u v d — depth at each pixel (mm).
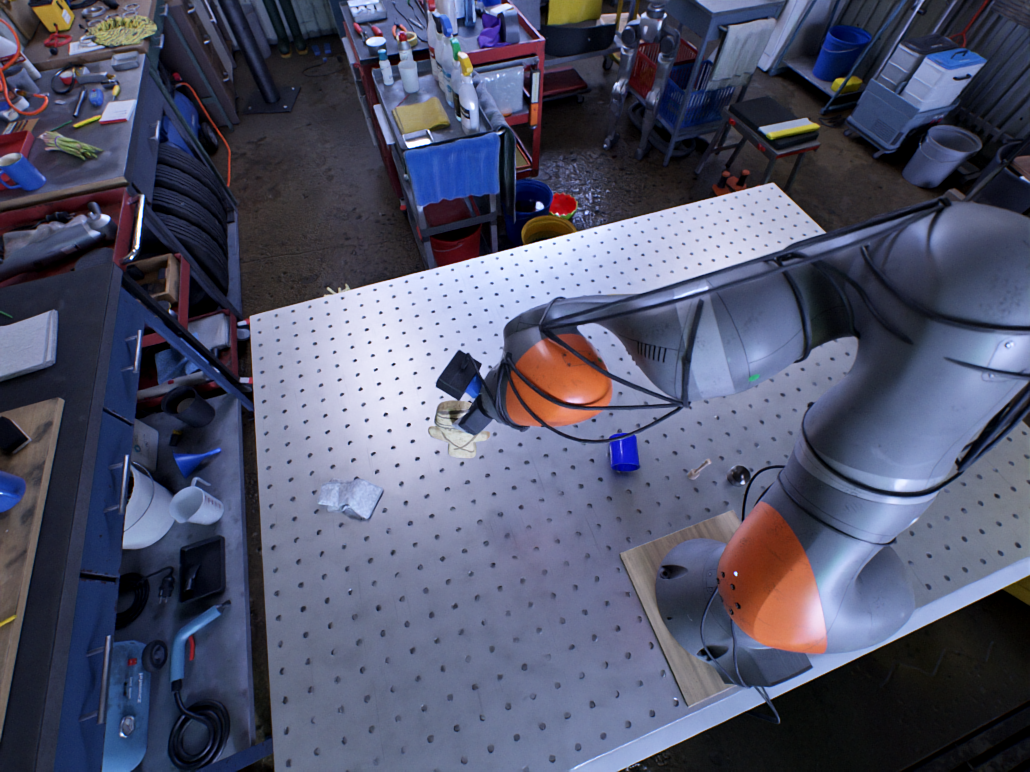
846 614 508
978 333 318
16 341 1103
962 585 920
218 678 1342
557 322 549
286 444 1113
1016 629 1532
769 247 1442
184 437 1759
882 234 328
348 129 3196
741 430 1109
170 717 1294
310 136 3158
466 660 876
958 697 1435
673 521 997
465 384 676
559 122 3202
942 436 384
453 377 676
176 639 1365
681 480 1046
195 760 1242
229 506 1614
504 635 887
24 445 943
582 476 1054
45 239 1352
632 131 3129
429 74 1866
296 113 3320
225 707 1305
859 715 1416
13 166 1432
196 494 1639
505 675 853
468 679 850
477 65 2063
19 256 1323
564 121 3208
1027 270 302
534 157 2513
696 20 2301
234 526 1577
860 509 459
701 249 1441
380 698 836
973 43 2633
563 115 3249
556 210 2688
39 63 1952
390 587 936
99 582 927
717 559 770
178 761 1232
